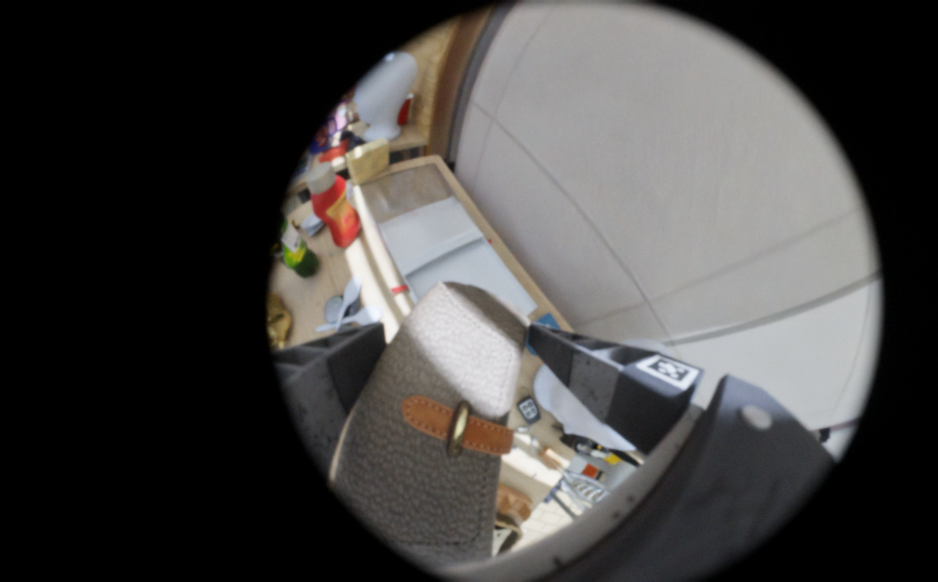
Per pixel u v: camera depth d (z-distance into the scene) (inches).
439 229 11.57
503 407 2.53
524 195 14.49
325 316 4.60
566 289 19.18
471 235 13.17
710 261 9.24
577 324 22.06
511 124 10.18
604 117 7.23
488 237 15.51
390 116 6.06
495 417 2.32
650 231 10.59
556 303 21.91
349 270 6.62
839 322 3.61
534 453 11.39
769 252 6.38
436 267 11.45
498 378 2.76
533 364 14.44
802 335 6.33
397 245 9.02
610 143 8.24
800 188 3.32
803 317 5.97
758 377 10.42
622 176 9.30
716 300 10.29
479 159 14.40
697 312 11.75
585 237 13.83
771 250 6.24
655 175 8.19
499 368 2.89
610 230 12.23
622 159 8.58
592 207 11.84
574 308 20.43
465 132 12.60
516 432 11.26
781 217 4.95
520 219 16.69
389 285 8.85
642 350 2.86
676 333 14.03
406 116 8.83
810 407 6.54
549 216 14.48
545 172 11.92
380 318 7.92
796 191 3.59
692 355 14.15
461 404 2.00
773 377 9.28
